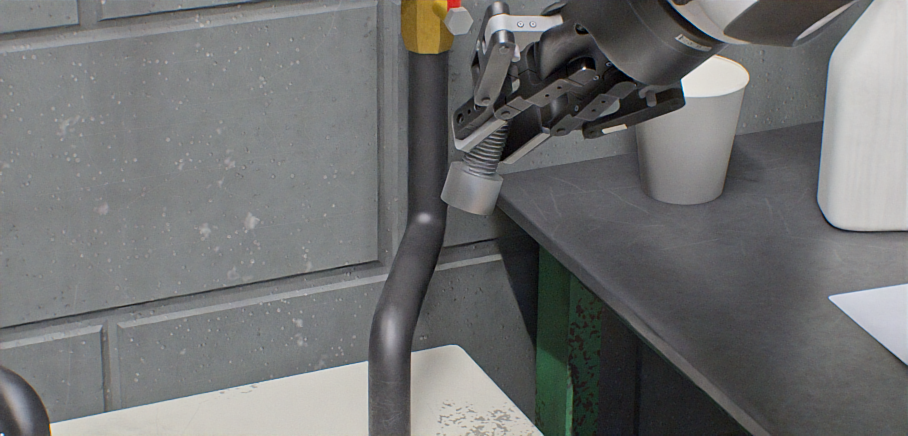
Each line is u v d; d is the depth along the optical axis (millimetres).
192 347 1494
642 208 1485
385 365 1306
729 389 1253
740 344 1304
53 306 1440
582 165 1552
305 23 1436
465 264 1560
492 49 1100
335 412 1388
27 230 1412
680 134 1462
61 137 1397
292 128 1462
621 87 1133
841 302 1355
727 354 1293
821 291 1371
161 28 1399
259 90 1441
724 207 1488
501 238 1566
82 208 1421
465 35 1489
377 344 1307
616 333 1639
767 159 1565
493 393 1412
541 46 1112
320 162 1480
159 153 1429
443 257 1554
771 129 1618
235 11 1417
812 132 1613
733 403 1243
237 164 1455
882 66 1404
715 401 1264
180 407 1392
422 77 1393
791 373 1272
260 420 1378
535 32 1105
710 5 939
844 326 1327
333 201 1496
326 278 1521
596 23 1086
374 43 1463
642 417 1678
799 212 1481
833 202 1448
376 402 1318
